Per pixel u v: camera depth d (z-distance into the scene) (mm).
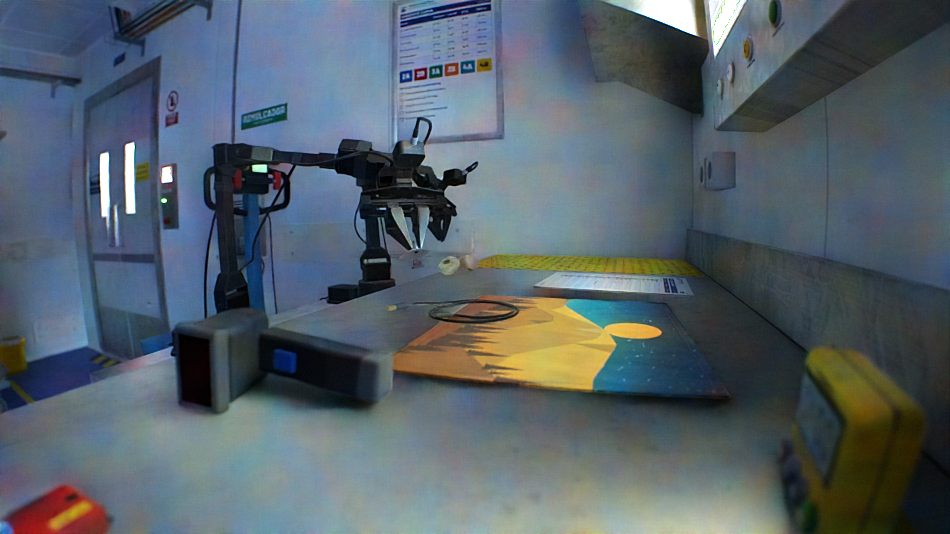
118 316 2749
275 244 1971
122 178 2502
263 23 1846
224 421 264
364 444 247
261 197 1938
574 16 1346
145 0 2163
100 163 2624
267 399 306
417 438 256
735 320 513
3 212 2323
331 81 1738
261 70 1881
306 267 1915
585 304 633
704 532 155
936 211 202
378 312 609
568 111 1409
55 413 239
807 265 378
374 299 705
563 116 1418
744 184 713
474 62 1498
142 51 2269
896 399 108
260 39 1864
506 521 177
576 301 656
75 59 2709
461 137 1551
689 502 177
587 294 724
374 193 699
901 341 209
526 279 903
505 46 1452
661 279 857
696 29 637
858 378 131
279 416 279
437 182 1065
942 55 174
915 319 195
